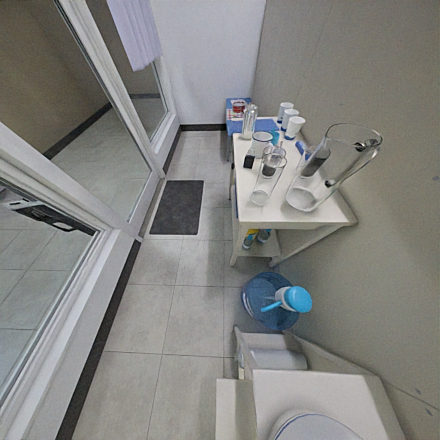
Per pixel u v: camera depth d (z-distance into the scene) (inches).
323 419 9.82
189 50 61.54
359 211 15.61
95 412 27.19
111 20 94.56
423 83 10.71
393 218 12.51
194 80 70.06
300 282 27.14
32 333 34.46
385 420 11.76
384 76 13.31
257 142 20.58
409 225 11.43
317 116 22.69
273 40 43.08
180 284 39.65
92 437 25.57
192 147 80.53
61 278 41.65
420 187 10.82
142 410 27.14
